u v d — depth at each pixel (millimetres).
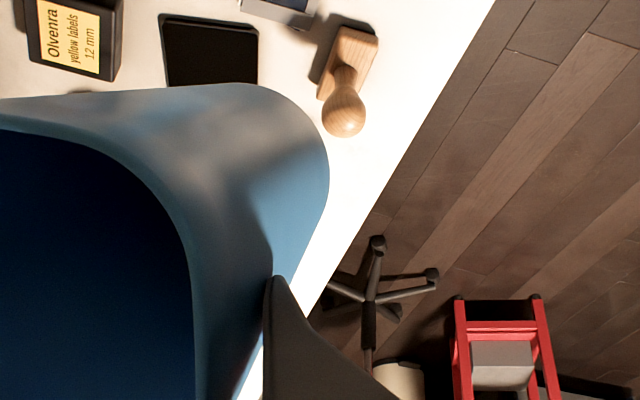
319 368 68
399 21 422
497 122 1504
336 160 536
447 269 2031
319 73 461
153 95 113
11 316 123
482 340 2103
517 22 1280
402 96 475
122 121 78
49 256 133
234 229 86
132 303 145
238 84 154
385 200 1765
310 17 414
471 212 1787
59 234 135
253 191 97
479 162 1619
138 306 145
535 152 1578
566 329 2307
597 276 2013
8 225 121
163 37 435
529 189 1693
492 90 1426
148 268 156
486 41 1321
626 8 1241
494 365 2039
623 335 2319
